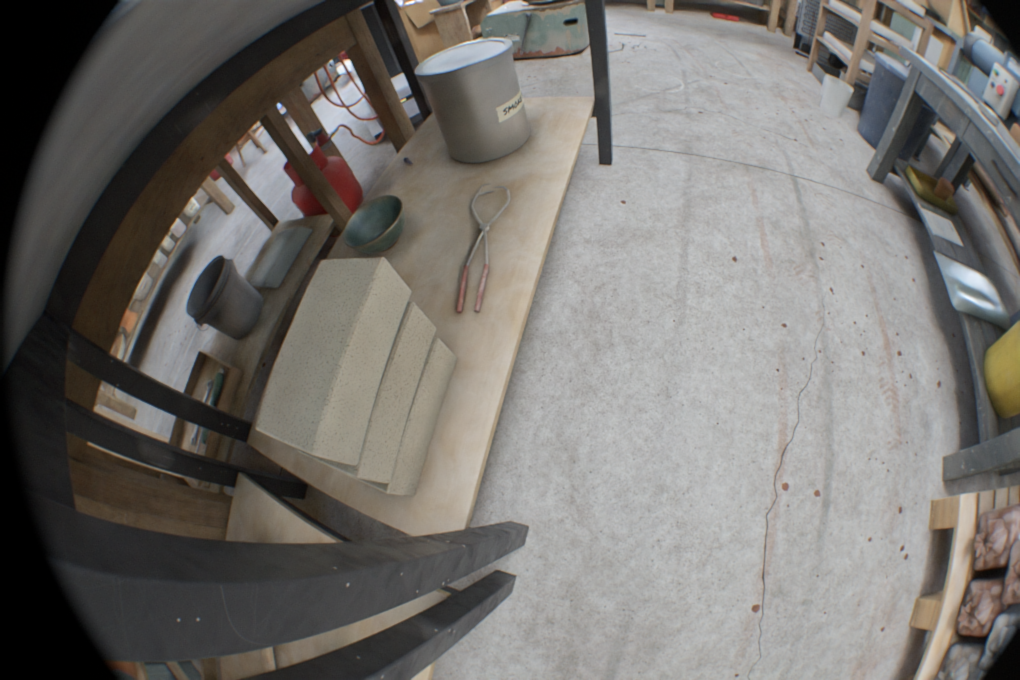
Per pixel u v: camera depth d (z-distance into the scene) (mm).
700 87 1286
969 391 530
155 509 346
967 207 810
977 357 458
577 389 756
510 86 645
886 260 770
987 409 394
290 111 924
